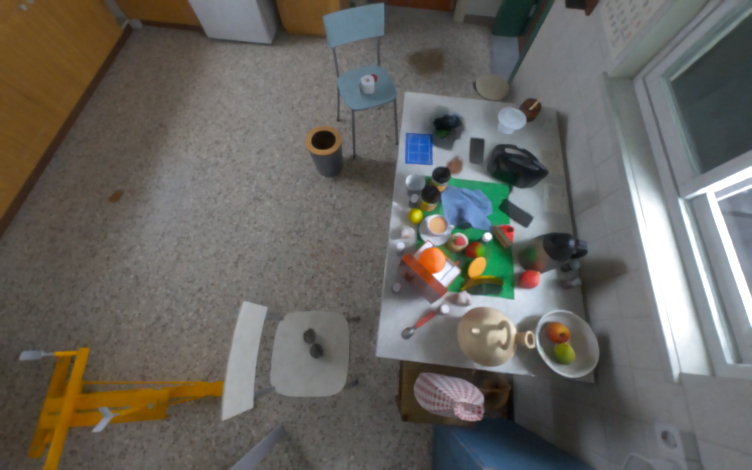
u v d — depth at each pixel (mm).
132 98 2364
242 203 2045
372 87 1806
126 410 1084
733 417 627
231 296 1808
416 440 1558
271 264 1890
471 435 1159
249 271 1869
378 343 1023
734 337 749
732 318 754
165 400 1186
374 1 2901
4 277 1813
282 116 2338
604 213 1068
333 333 1317
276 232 1972
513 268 1133
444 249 1154
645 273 856
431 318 1059
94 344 1687
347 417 1588
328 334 1315
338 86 1866
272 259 1902
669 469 686
